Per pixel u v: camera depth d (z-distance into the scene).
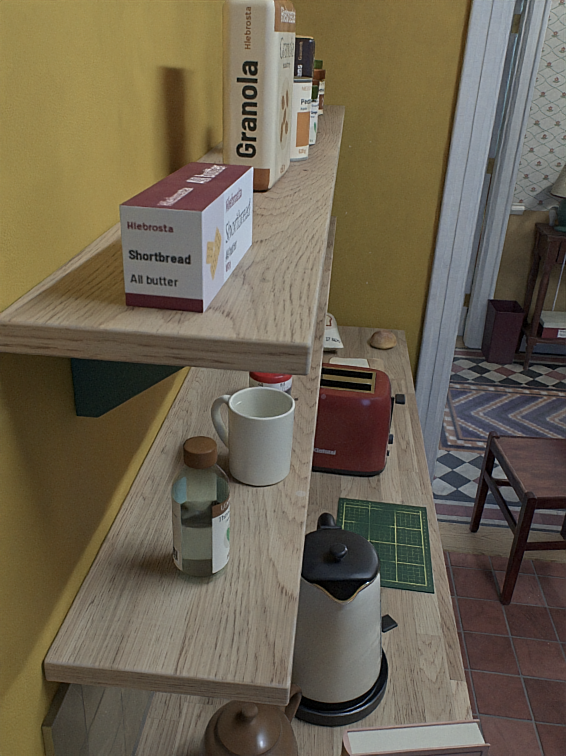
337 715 0.936
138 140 0.744
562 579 2.545
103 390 0.603
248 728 0.810
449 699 0.993
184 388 1.041
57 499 0.593
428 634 1.097
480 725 1.997
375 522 1.339
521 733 1.979
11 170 0.467
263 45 0.766
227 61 0.781
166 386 0.958
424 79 1.968
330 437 1.445
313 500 1.399
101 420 0.692
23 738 0.566
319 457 1.470
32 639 0.566
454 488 3.029
